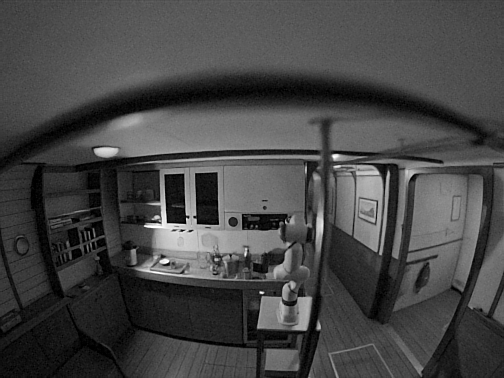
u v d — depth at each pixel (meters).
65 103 0.268
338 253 3.246
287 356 1.315
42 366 0.440
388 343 1.390
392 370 1.001
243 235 2.121
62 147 0.622
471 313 0.504
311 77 0.291
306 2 0.128
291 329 1.045
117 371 0.985
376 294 1.896
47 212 1.119
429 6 0.063
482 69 0.082
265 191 1.744
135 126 0.539
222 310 1.718
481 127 0.248
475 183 1.452
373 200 2.126
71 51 0.138
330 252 3.663
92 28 0.119
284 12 0.148
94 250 1.540
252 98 0.334
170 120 0.525
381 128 0.549
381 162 1.729
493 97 0.109
